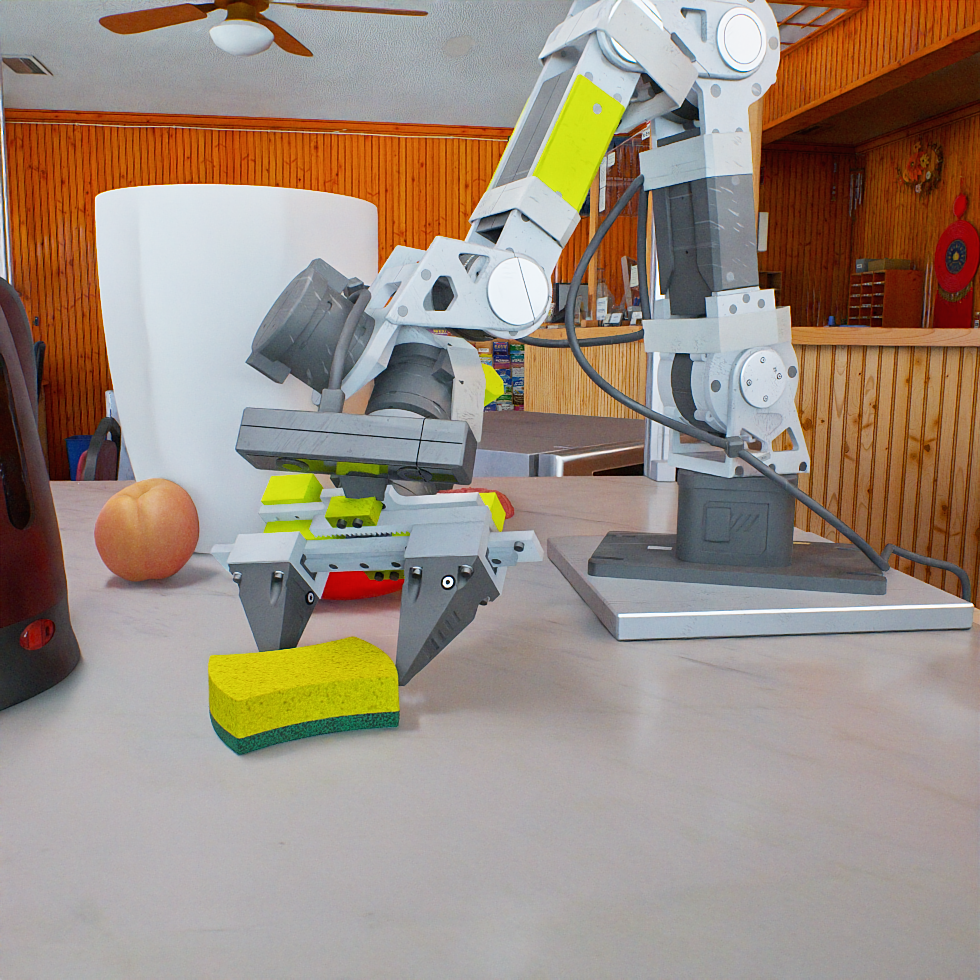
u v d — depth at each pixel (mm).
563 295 6692
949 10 3251
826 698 525
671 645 615
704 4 628
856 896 336
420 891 338
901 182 6142
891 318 5969
